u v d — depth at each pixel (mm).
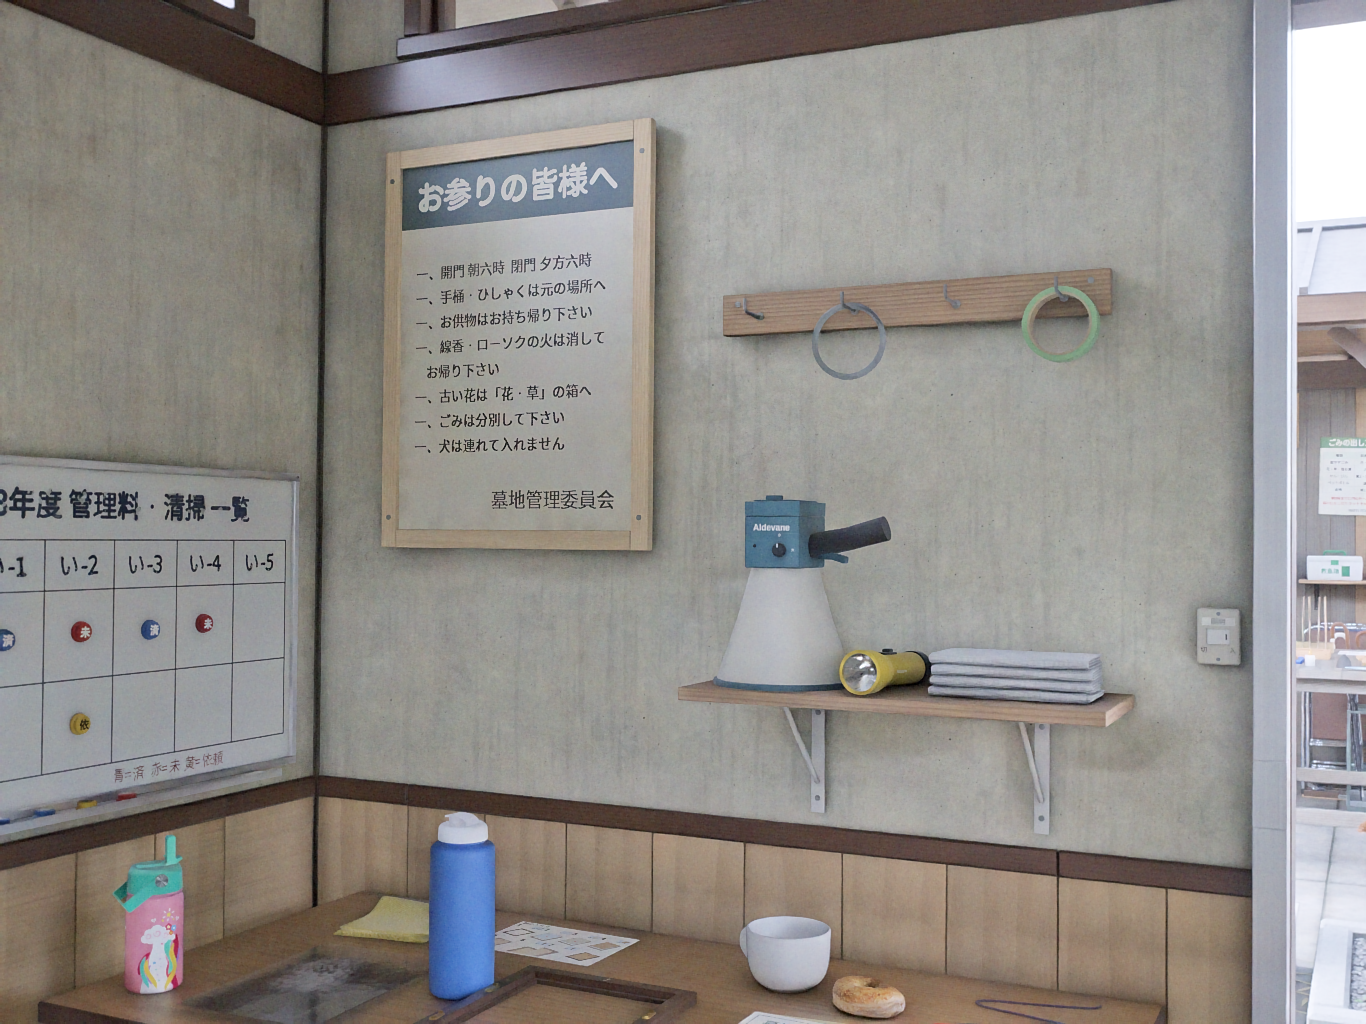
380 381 2418
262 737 2321
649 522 2163
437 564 2361
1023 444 1944
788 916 1965
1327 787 7408
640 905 2182
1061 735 1915
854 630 2044
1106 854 1886
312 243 2455
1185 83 1861
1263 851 1745
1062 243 1926
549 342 2247
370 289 2431
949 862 1970
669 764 2168
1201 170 1850
